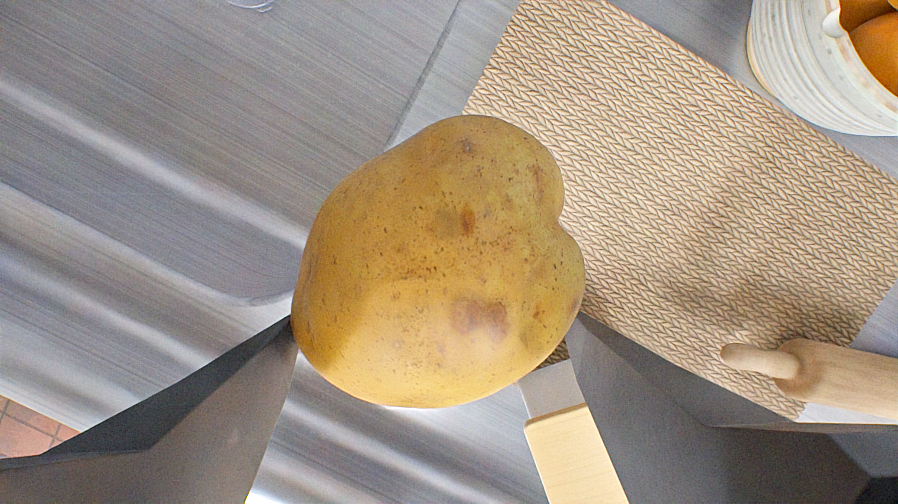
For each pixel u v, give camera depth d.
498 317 0.089
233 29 0.481
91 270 0.302
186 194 0.484
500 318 0.089
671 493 0.083
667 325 0.307
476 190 0.088
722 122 0.286
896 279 0.303
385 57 0.485
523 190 0.093
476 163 0.090
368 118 0.494
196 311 0.307
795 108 0.243
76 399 0.247
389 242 0.087
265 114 0.494
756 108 0.285
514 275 0.089
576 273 0.100
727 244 0.298
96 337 0.282
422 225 0.086
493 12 0.279
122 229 0.326
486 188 0.088
